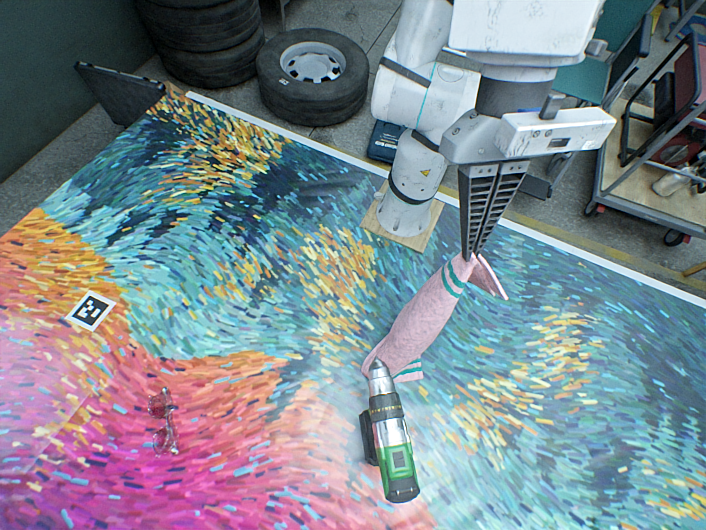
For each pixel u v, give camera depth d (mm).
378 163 2056
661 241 1945
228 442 707
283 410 742
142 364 763
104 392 733
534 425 764
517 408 777
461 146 320
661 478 734
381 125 2095
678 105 1633
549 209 1991
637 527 691
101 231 902
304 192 1005
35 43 1715
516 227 1006
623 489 720
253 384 761
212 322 816
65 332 782
